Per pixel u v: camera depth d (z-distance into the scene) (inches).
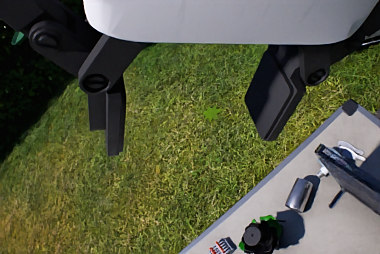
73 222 77.68
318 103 54.71
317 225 19.24
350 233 17.90
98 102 5.23
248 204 22.61
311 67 5.44
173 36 3.96
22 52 98.79
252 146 58.63
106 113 5.34
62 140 97.57
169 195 64.74
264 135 6.74
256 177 55.23
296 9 3.94
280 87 6.06
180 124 71.80
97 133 88.81
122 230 67.21
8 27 92.94
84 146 89.58
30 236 86.25
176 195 62.56
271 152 55.94
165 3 3.51
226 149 61.71
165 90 79.18
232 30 4.05
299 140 53.84
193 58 79.27
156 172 69.22
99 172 80.82
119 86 4.99
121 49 4.26
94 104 5.25
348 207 18.63
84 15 100.00
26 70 102.61
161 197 65.70
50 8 4.05
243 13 3.83
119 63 4.44
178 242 58.05
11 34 94.55
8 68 99.59
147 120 78.89
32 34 3.99
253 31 4.14
